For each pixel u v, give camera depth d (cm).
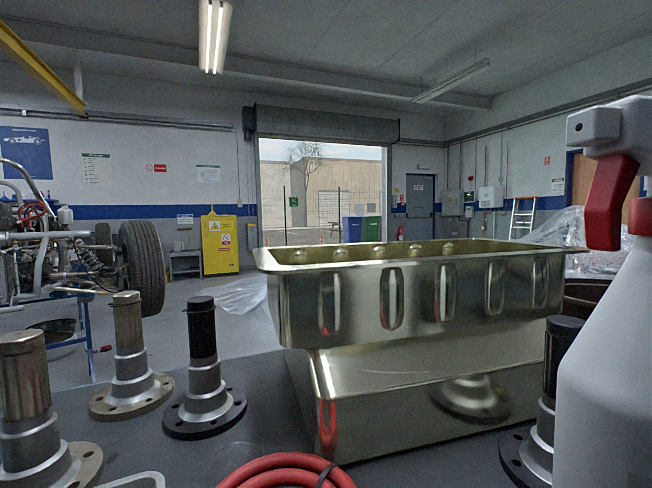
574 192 531.4
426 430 29.4
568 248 36.9
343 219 972.0
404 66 509.2
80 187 510.2
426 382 28.7
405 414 28.6
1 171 471.9
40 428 24.8
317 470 25.3
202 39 353.5
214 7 301.4
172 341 272.2
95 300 416.1
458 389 29.9
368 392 27.3
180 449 30.3
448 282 32.8
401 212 753.3
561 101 532.3
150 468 28.1
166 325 313.1
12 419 24.1
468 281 34.0
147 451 30.2
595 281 63.1
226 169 593.8
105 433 32.8
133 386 37.2
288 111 592.4
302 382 33.4
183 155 564.0
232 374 44.5
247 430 32.8
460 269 33.6
